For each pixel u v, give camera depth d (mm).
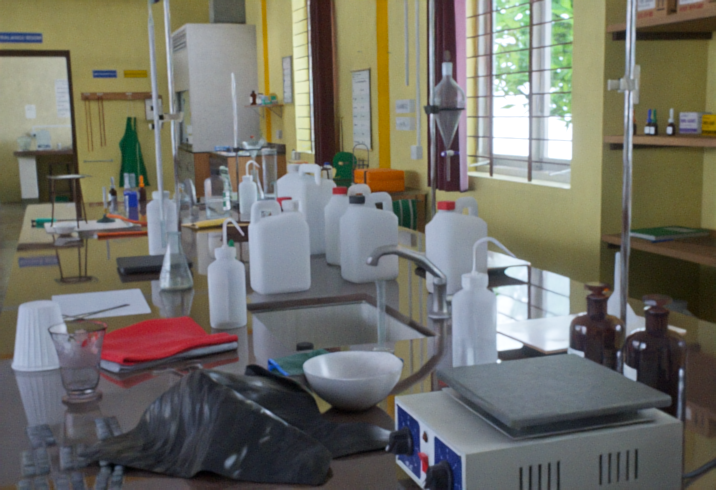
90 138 11743
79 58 11571
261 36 10408
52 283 2437
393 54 6491
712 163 4242
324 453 1136
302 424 1281
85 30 11549
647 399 987
